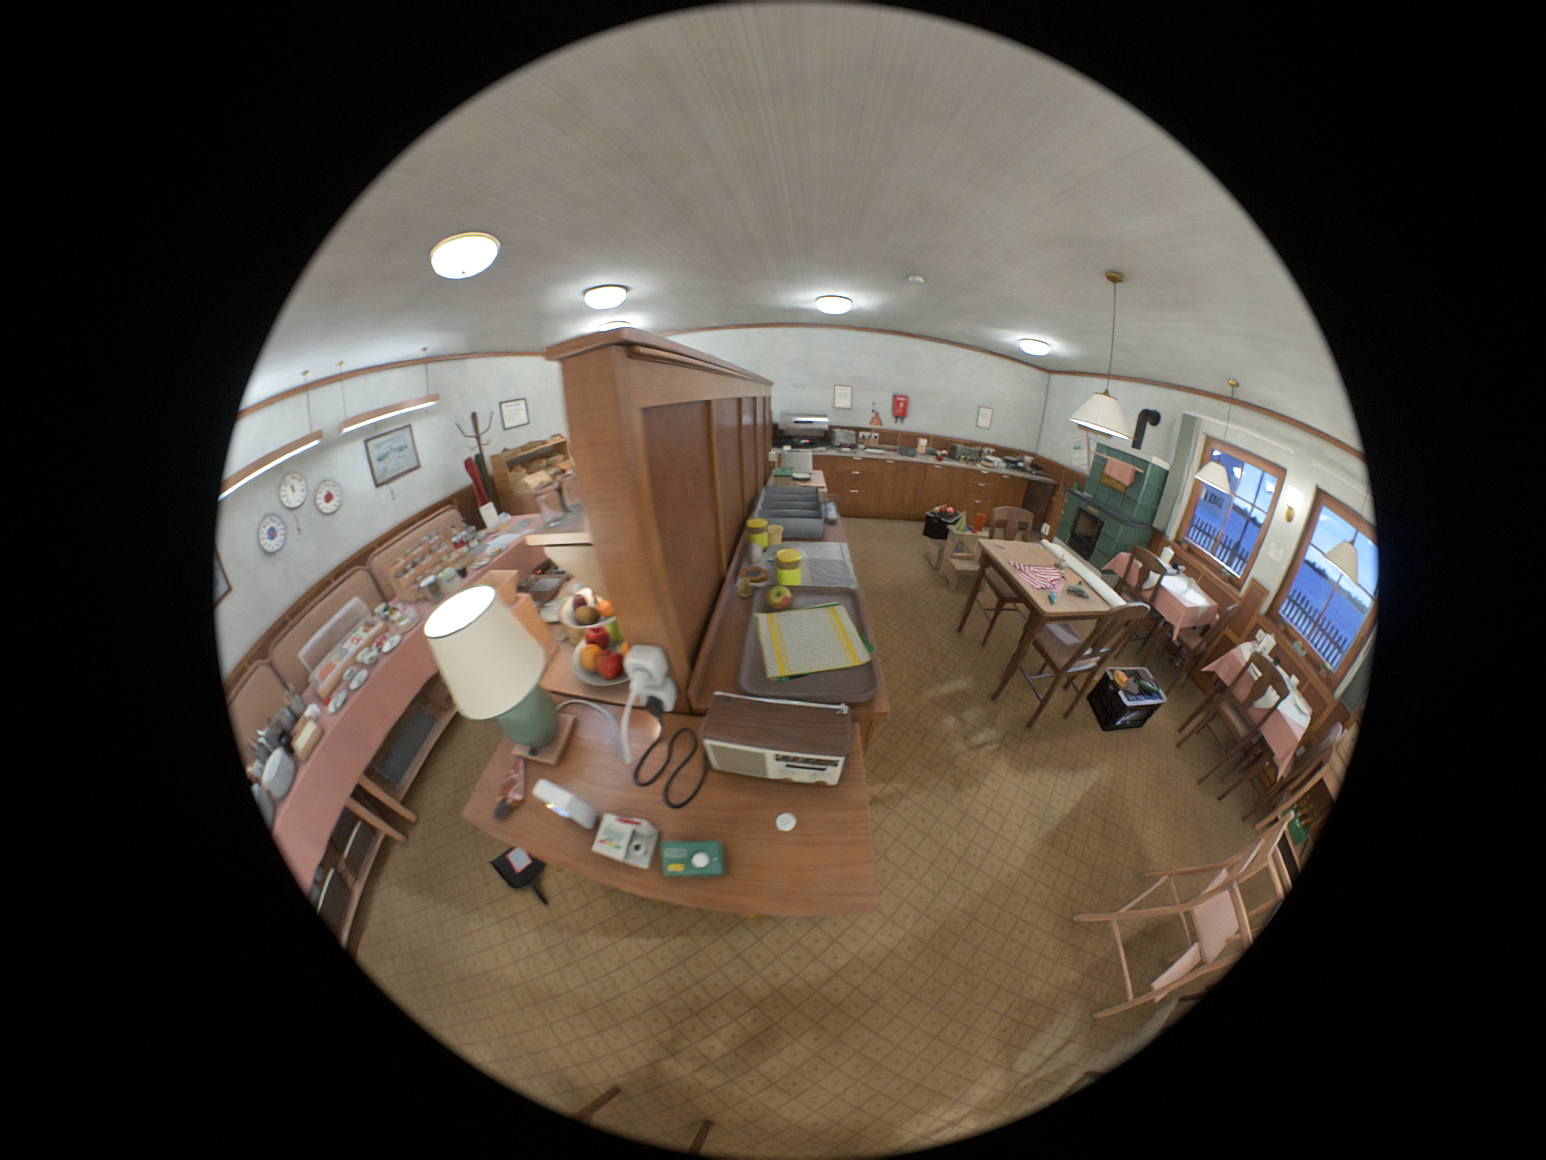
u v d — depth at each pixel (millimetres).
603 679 742
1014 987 402
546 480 2820
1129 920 410
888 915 799
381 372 826
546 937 532
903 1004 464
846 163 522
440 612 385
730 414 1115
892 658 2041
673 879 391
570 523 525
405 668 854
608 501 439
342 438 665
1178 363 1020
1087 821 935
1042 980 379
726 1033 374
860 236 1099
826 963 646
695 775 579
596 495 433
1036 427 3839
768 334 3417
